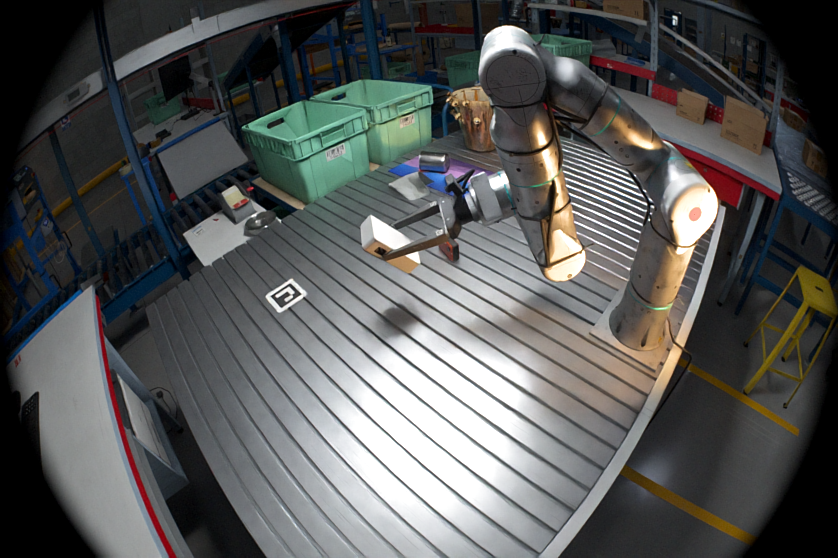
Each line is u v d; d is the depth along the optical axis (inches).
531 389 30.44
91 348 33.80
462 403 30.83
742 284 75.94
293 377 33.68
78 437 24.22
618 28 91.72
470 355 34.19
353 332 37.22
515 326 35.72
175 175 96.12
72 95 39.85
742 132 58.45
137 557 16.51
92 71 151.50
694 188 20.60
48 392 28.20
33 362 32.00
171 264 74.36
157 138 99.47
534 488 24.41
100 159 187.24
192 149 101.16
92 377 30.35
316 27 126.59
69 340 35.11
